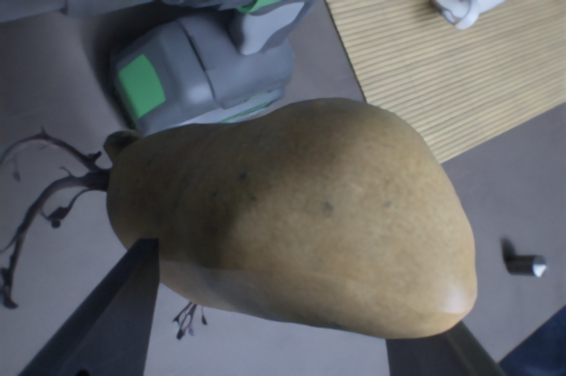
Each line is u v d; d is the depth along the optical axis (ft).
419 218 0.189
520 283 1.357
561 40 1.607
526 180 1.436
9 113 0.853
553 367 5.156
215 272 0.260
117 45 0.837
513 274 1.330
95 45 0.937
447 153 1.295
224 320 0.966
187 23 0.782
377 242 0.188
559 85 1.563
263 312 0.256
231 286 0.257
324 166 0.205
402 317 0.187
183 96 0.774
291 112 0.243
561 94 1.560
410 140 0.208
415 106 1.270
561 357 5.236
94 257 0.878
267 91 0.880
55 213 0.371
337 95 1.176
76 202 0.879
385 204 0.191
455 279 0.182
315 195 0.204
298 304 0.220
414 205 0.190
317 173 0.206
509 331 1.309
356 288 0.190
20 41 0.879
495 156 1.392
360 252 0.190
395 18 1.287
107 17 0.956
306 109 0.238
